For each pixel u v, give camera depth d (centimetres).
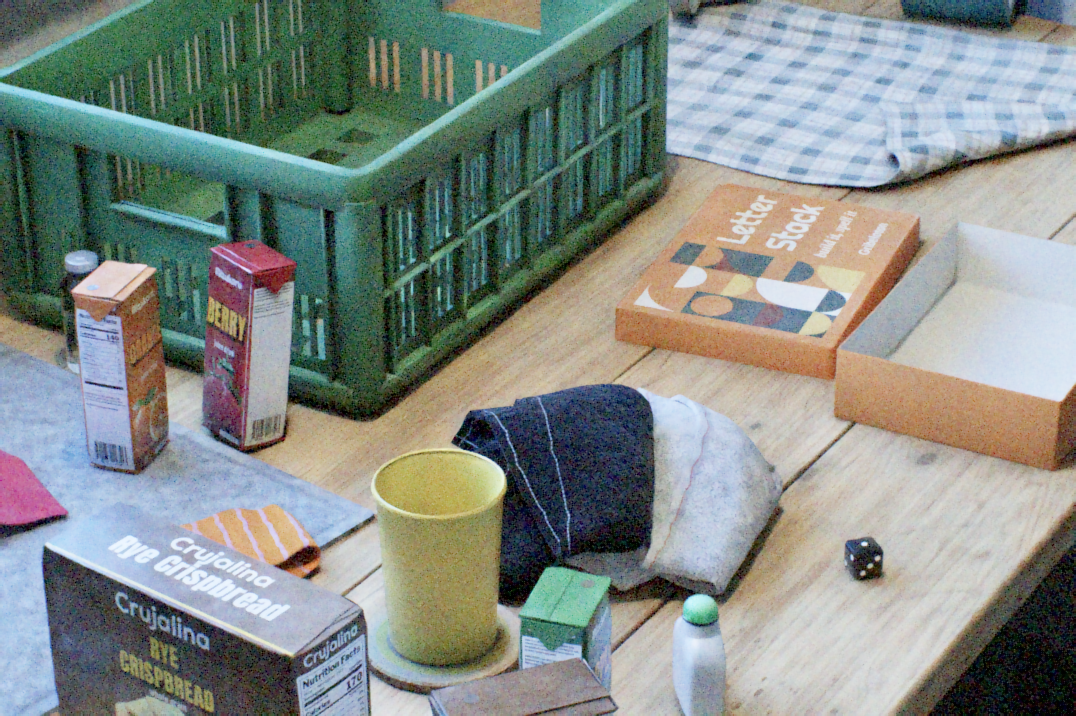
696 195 197.9
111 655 133.3
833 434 166.9
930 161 199.4
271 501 159.4
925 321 179.6
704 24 227.9
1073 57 220.4
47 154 173.3
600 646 130.0
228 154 164.3
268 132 202.3
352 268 163.1
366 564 154.0
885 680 143.8
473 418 158.6
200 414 169.4
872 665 145.0
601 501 149.8
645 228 193.0
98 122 168.8
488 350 176.8
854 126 208.8
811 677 144.1
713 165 202.6
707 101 213.2
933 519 158.1
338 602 128.9
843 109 211.8
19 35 191.0
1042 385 171.8
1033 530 157.0
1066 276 180.5
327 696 127.8
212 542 133.7
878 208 190.3
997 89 215.2
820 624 148.5
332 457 164.6
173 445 165.1
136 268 159.7
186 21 189.9
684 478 153.8
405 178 164.1
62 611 134.5
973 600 150.6
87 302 156.9
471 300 176.7
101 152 169.7
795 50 222.7
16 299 179.5
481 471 144.0
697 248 184.7
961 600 150.6
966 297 182.6
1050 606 271.5
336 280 165.1
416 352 171.5
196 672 129.5
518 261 181.2
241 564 131.9
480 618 143.2
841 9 231.1
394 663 144.1
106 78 183.4
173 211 192.9
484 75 201.1
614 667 144.9
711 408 169.9
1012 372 173.3
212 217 192.5
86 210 173.6
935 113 210.5
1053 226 193.1
